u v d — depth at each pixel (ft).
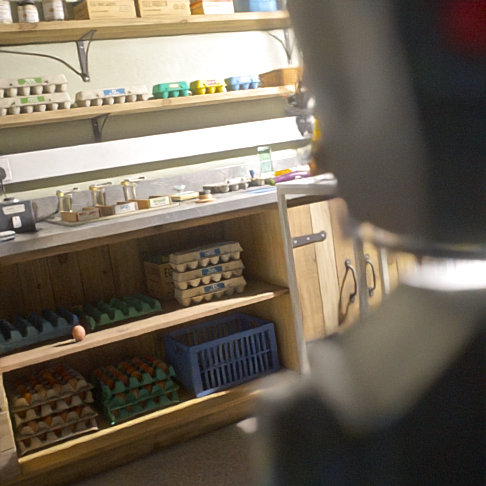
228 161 10.685
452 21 0.899
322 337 1.506
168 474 7.834
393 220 1.120
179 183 10.235
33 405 8.017
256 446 1.332
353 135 1.208
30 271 9.274
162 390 8.824
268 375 9.540
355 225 1.396
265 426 1.195
